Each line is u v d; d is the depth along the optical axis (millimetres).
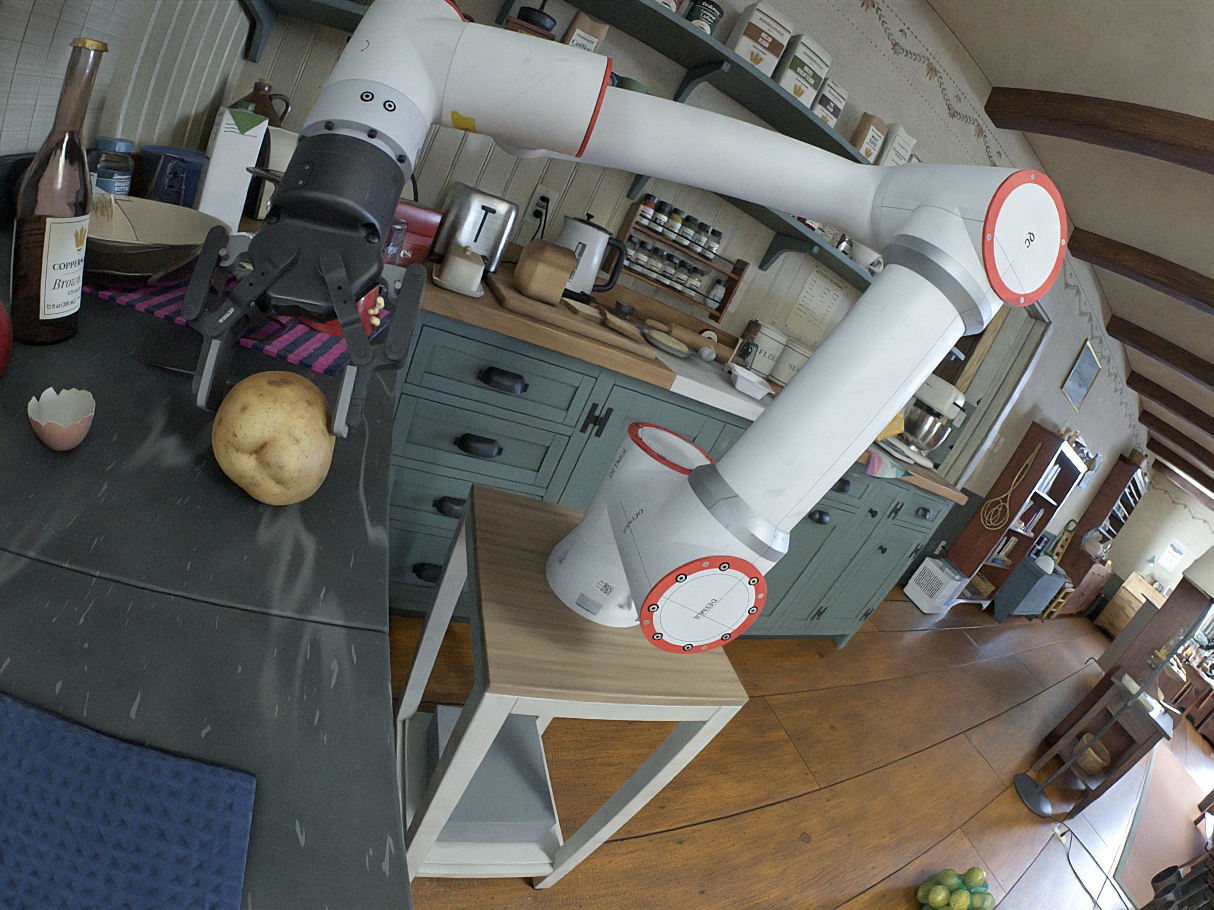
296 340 454
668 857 1036
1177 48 649
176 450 260
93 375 267
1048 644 3771
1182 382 2619
